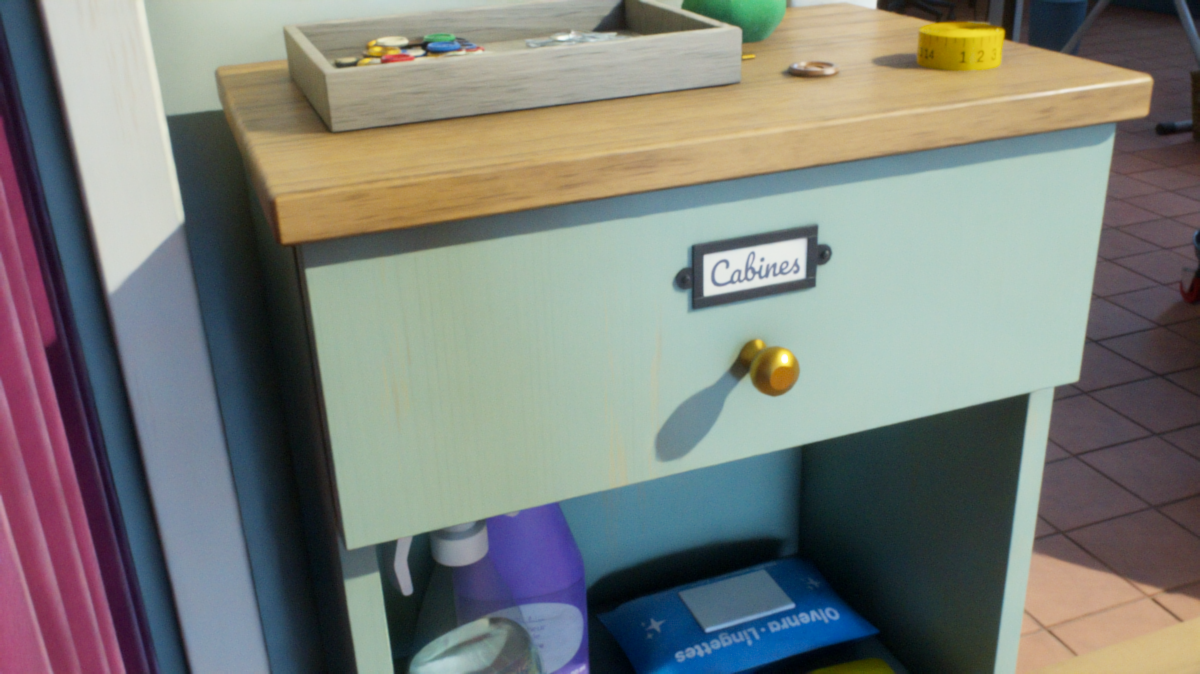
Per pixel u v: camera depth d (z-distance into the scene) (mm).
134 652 612
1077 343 660
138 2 485
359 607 581
